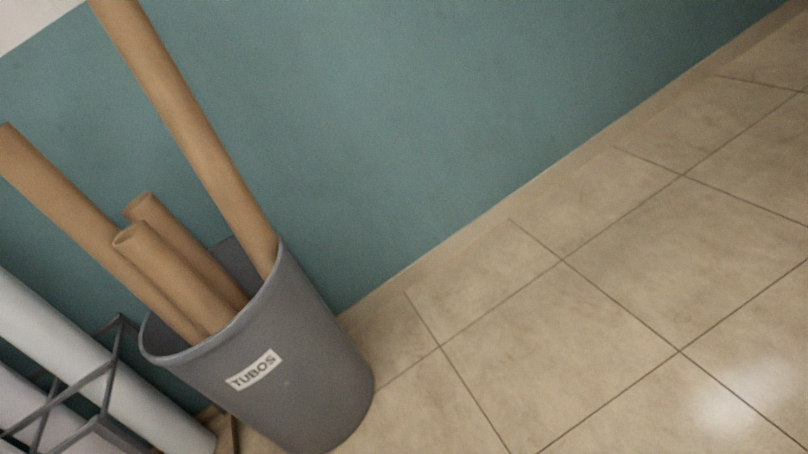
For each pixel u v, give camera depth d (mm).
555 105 1750
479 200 1809
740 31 1865
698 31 1809
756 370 1101
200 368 1231
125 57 1074
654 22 1740
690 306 1280
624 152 1823
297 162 1553
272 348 1270
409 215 1746
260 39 1386
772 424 1016
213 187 1225
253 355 1248
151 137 1400
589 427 1186
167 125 1154
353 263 1753
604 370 1268
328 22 1422
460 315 1638
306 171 1573
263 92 1443
